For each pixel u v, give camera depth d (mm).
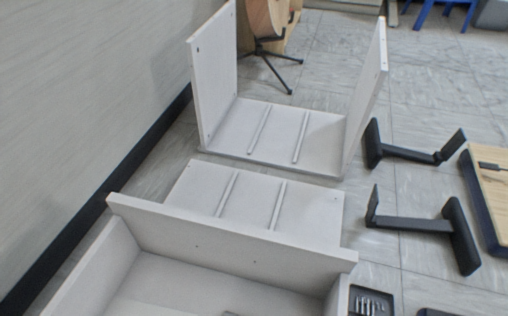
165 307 444
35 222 639
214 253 436
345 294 355
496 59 1610
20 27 516
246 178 935
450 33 1849
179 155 1029
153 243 470
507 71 1517
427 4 1753
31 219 627
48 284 709
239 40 1557
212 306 447
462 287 728
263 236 366
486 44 1745
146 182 939
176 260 497
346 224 848
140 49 854
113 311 439
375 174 988
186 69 1162
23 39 526
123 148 883
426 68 1519
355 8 2044
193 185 910
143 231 445
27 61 542
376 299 701
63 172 682
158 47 940
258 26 1134
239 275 475
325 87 1366
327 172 966
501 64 1570
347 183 957
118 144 855
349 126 1004
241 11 1444
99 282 409
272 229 794
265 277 452
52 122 623
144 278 475
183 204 859
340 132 1112
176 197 876
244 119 1154
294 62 1530
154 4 870
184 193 887
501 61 1595
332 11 2074
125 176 922
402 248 799
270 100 1280
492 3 1787
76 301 370
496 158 951
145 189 920
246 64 1502
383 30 823
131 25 793
